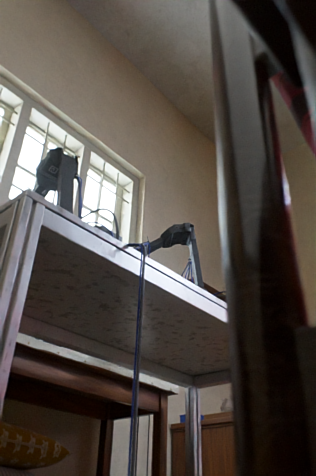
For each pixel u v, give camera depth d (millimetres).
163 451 1627
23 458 1208
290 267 254
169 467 2157
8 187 2045
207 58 3204
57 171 1306
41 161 1299
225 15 392
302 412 209
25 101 2326
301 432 204
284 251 259
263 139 306
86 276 981
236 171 295
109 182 2793
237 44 364
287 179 3839
